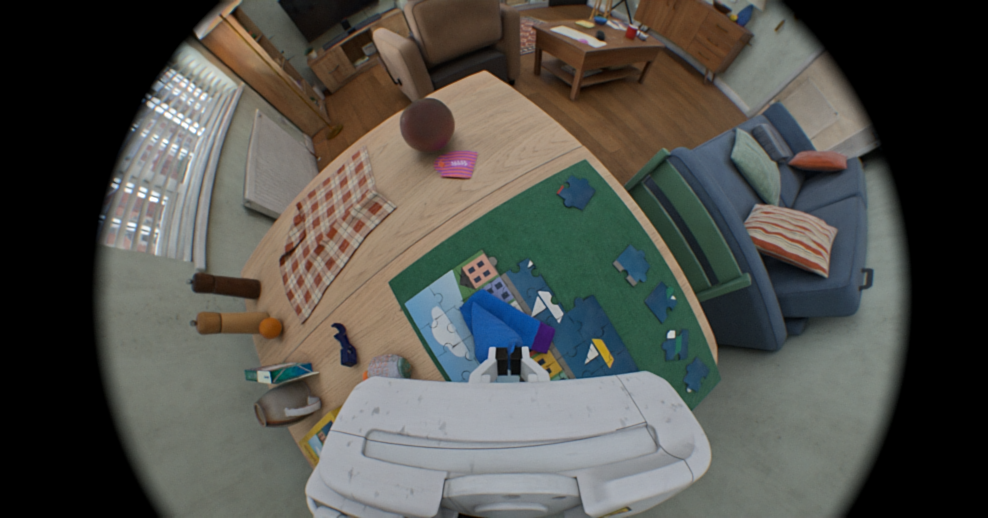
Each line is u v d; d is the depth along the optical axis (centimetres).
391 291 30.8
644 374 10.8
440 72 89.2
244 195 46.1
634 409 8.7
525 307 28.8
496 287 29.3
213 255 32.6
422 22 50.1
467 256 30.1
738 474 25.5
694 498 29.6
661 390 9.3
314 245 32.8
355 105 128.7
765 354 46.0
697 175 45.4
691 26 67.7
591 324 28.1
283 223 34.5
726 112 106.8
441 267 30.3
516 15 61.3
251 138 51.3
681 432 6.5
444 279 29.8
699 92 110.2
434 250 30.5
